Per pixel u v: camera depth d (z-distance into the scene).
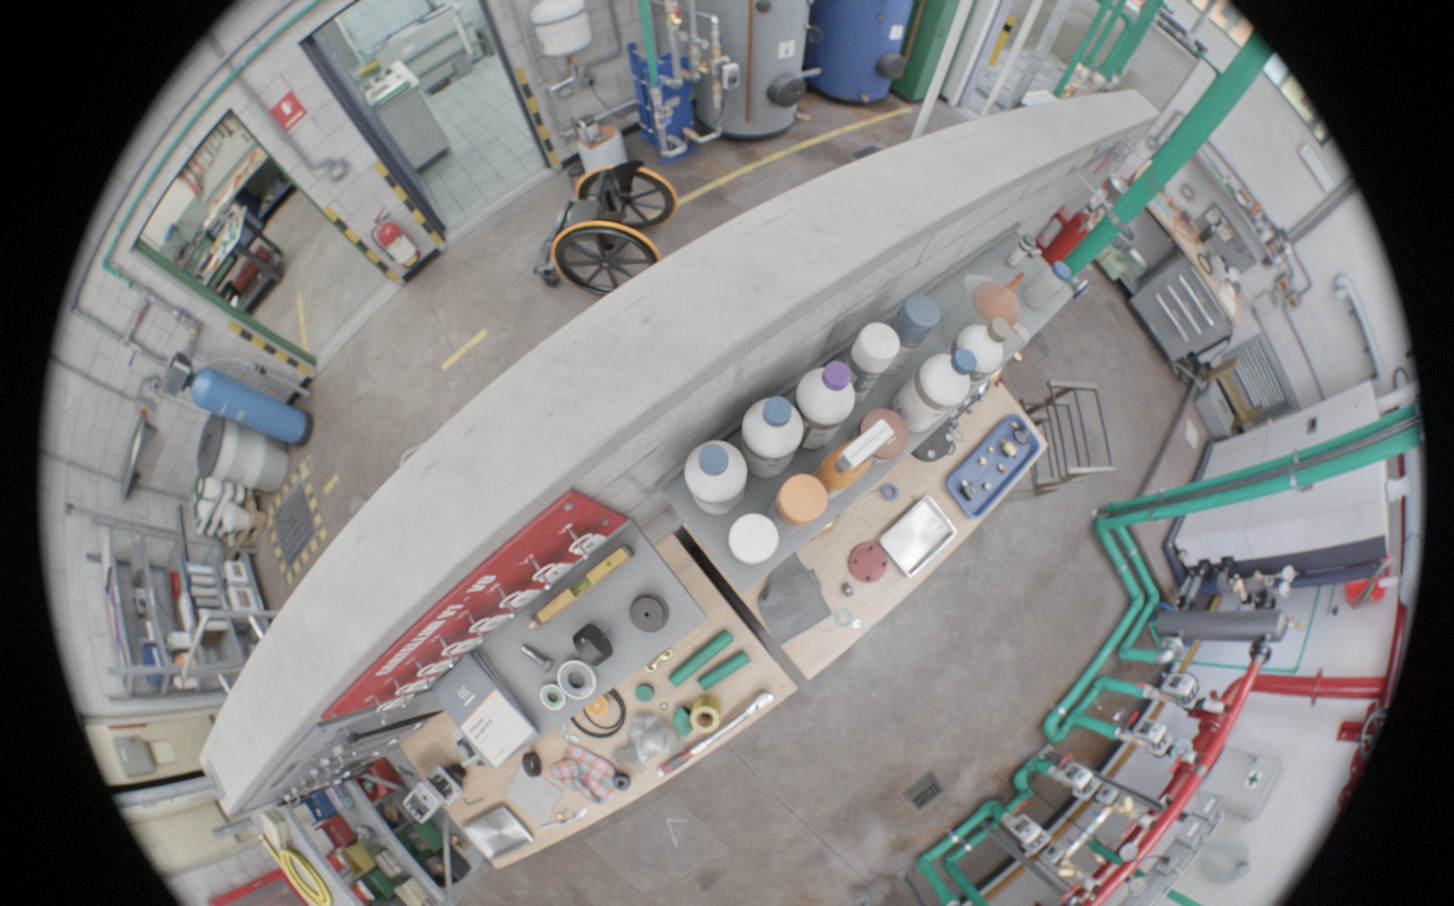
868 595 1.294
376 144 1.606
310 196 1.400
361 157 1.488
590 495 0.606
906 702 2.041
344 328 2.488
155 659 0.767
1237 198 1.094
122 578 0.758
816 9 2.027
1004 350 0.857
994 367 0.670
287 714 0.404
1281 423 1.335
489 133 2.861
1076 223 1.088
